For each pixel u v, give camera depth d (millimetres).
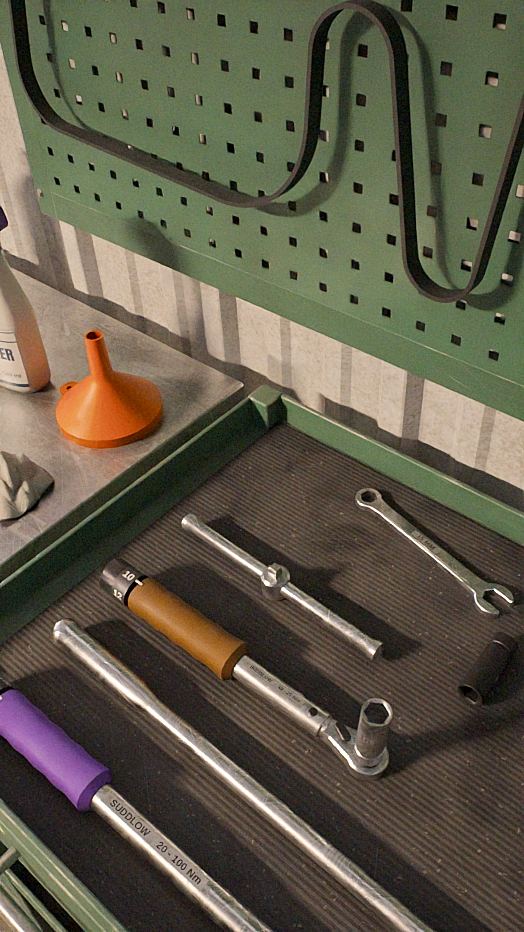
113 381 914
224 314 1014
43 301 1138
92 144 891
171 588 793
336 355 933
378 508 847
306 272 841
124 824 606
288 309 890
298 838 598
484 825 618
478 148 642
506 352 731
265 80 742
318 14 670
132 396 922
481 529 829
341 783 647
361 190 792
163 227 957
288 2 683
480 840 611
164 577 803
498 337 728
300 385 1017
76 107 940
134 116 883
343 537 830
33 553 829
